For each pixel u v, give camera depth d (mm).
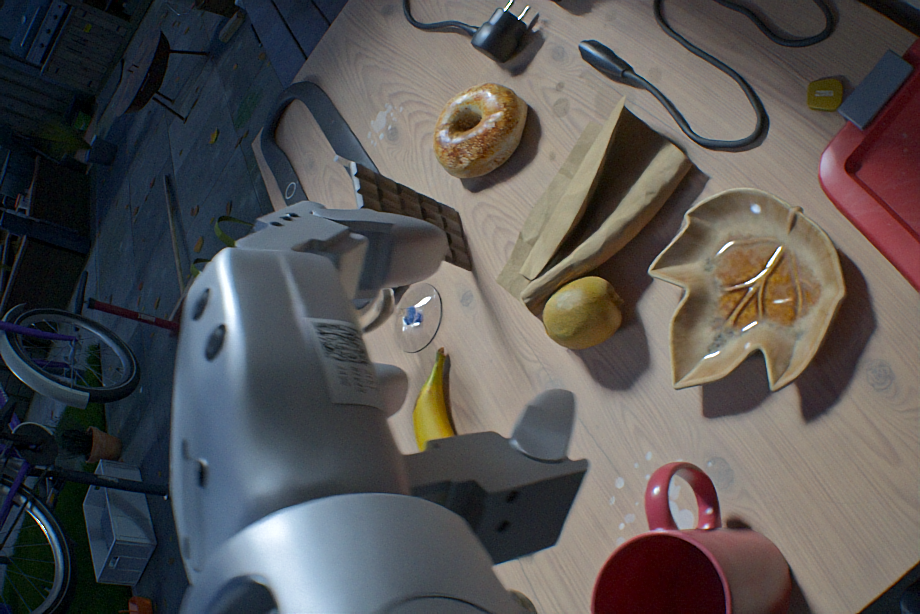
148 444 3207
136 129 4908
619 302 480
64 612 1400
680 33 514
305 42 1624
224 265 153
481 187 633
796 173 421
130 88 3831
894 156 322
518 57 642
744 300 421
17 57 6355
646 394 465
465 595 95
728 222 440
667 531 325
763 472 391
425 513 112
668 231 483
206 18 4407
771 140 439
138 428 3352
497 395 558
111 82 6286
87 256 5041
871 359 359
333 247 195
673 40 517
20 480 1549
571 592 462
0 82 6417
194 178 3595
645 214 479
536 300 497
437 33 749
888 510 328
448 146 626
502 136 594
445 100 705
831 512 353
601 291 474
